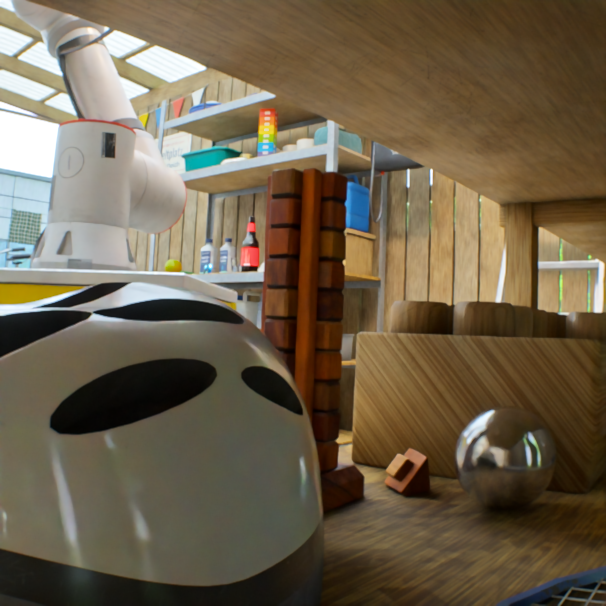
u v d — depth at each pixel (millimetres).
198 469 185
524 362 467
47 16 961
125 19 436
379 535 351
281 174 419
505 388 475
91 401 188
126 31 457
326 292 417
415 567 298
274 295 416
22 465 153
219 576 178
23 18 956
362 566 300
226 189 3713
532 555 307
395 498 437
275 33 463
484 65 494
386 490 460
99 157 791
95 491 161
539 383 459
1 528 144
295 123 3460
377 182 3149
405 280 3030
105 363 185
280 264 414
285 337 410
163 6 417
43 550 148
